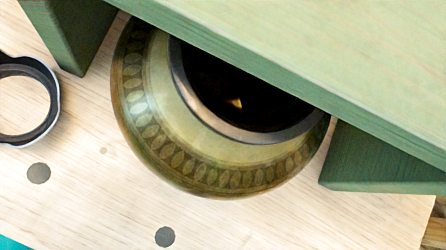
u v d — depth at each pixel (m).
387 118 0.119
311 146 0.234
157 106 0.199
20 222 0.274
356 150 0.308
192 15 0.104
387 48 0.121
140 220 0.300
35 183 0.281
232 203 0.324
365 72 0.118
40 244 0.276
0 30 0.289
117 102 0.211
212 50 0.119
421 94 0.123
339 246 0.349
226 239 0.318
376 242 0.361
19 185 0.278
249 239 0.324
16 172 0.278
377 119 0.121
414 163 0.236
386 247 0.364
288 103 0.307
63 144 0.291
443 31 0.130
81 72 0.287
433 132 0.122
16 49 0.290
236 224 0.322
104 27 0.294
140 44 0.206
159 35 0.203
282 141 0.182
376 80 0.118
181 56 0.173
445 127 0.124
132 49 0.208
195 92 0.180
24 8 0.191
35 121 0.287
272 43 0.109
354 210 0.359
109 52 0.311
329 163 0.343
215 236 0.316
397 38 0.123
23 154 0.281
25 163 0.281
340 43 0.116
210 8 0.105
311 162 0.352
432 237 0.537
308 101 0.129
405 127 0.120
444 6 0.132
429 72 0.125
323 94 0.118
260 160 0.211
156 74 0.199
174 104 0.196
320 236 0.344
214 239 0.315
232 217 0.322
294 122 0.192
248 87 0.330
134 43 0.209
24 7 0.189
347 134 0.334
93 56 0.300
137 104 0.204
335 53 0.115
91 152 0.296
